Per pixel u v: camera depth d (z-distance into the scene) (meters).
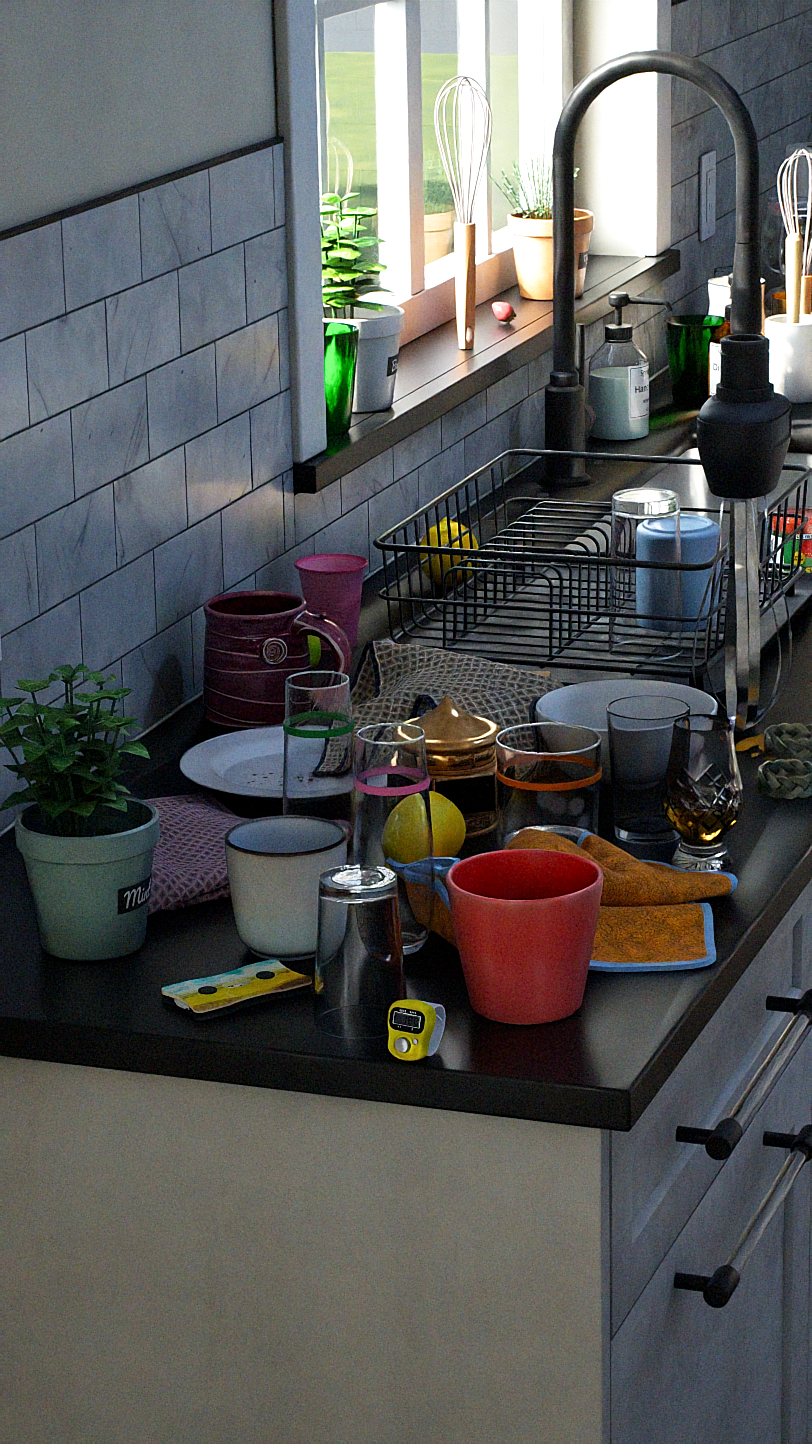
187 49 3.034
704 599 2.965
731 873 2.660
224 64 3.115
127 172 2.935
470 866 2.408
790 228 4.397
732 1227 2.702
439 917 2.504
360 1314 2.391
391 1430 2.409
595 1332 2.332
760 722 3.039
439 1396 2.388
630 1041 2.339
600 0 4.399
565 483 3.927
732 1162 2.654
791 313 4.339
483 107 3.793
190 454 3.093
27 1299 2.481
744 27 4.832
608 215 4.475
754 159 3.769
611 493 3.940
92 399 2.887
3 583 2.755
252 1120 2.377
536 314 4.086
